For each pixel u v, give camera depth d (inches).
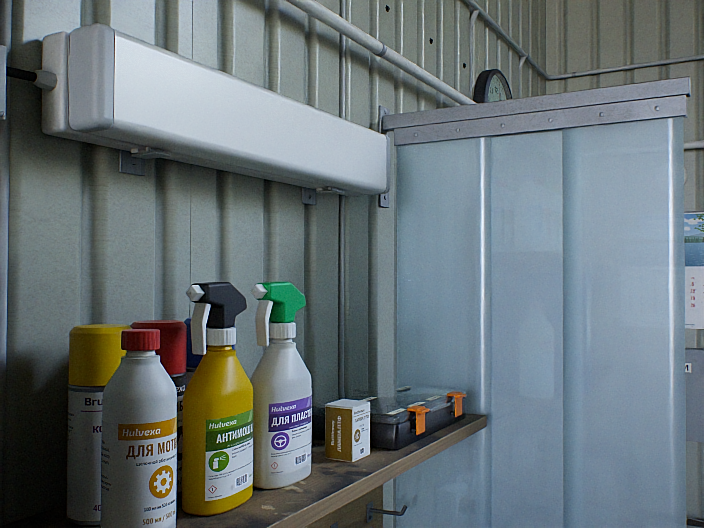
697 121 92.39
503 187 75.14
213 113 33.53
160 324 30.81
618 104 47.50
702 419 88.67
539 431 91.12
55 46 28.97
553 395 69.14
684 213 92.25
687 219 92.04
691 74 92.64
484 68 79.89
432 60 66.10
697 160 92.26
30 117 29.24
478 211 72.32
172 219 36.47
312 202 47.61
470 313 74.97
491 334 75.50
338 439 37.61
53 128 28.96
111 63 28.18
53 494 30.05
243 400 30.16
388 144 49.57
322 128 42.02
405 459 38.42
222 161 36.20
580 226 99.48
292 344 33.75
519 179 91.03
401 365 59.79
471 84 75.64
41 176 29.66
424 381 63.90
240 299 31.15
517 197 70.26
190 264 37.43
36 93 29.49
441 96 68.12
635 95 46.93
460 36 72.51
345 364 51.87
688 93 45.31
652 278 94.02
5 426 28.39
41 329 29.61
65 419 30.60
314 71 48.45
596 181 98.96
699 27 92.70
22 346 28.83
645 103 46.63
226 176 40.40
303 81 47.05
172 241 36.45
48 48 29.20
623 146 96.83
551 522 74.21
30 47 29.26
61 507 29.74
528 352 68.77
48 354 29.89
